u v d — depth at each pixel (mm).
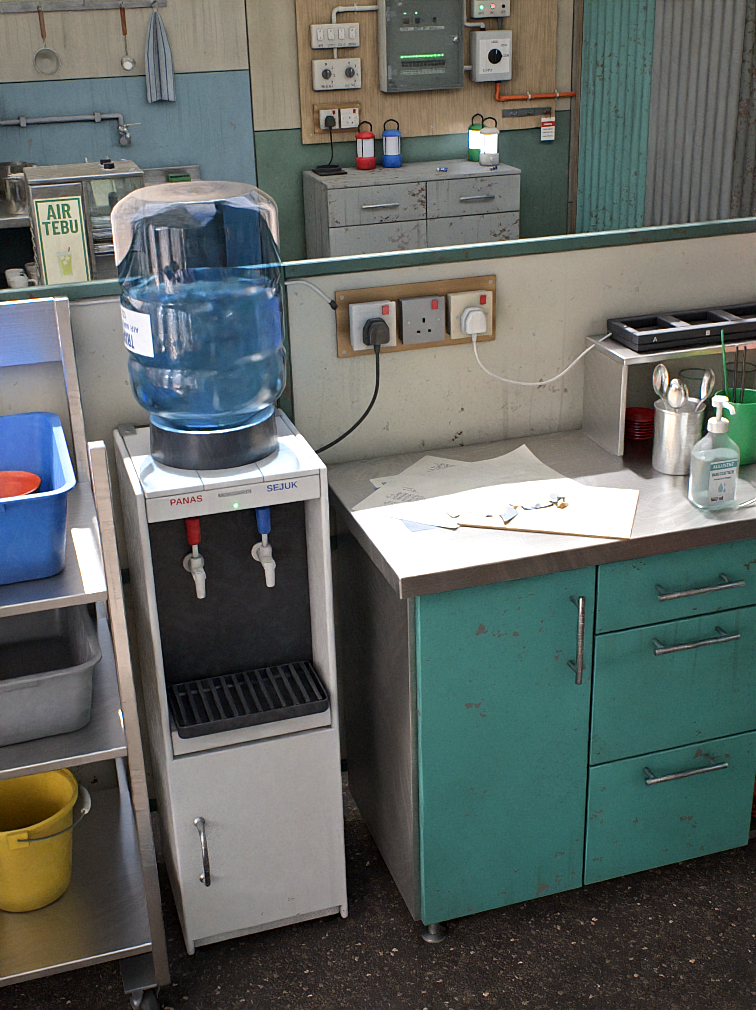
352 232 5637
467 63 5960
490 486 2331
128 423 2335
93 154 5621
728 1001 2291
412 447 2532
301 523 2276
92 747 2004
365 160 5857
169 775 2243
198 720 2196
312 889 2436
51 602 1873
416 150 6060
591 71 5977
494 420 2566
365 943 2451
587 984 2338
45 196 3535
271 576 2219
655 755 2360
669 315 2531
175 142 5708
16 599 1873
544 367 2556
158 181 5716
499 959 2403
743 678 2355
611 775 2345
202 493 2061
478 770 2245
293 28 5680
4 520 1859
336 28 5682
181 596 2258
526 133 6195
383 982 2356
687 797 2426
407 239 5727
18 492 2175
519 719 2230
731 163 5000
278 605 2325
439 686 2151
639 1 5461
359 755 2596
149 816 2060
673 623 2255
